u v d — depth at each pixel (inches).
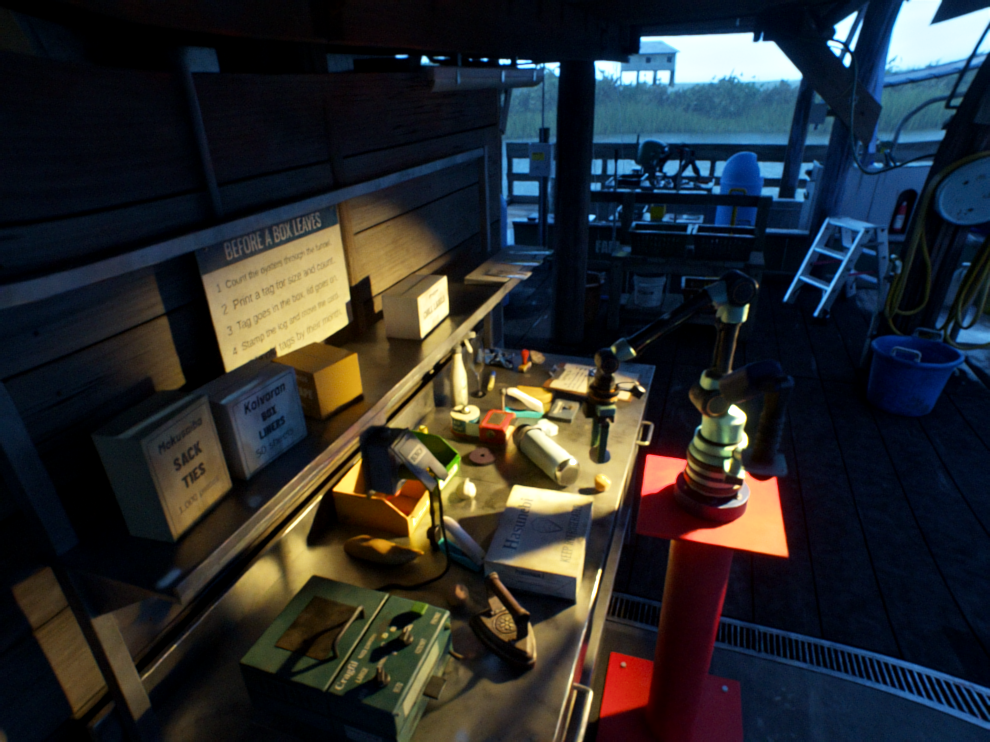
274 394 39.02
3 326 31.34
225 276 41.87
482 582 51.98
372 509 57.35
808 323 195.68
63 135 32.95
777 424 34.32
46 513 31.38
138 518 32.79
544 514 55.09
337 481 60.08
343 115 56.06
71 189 33.51
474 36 77.96
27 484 30.33
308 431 43.28
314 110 52.04
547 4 105.17
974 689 81.31
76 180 33.70
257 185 46.82
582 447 70.49
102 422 37.00
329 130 54.06
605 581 85.39
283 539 53.04
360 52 72.77
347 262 59.57
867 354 173.28
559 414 76.07
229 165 43.86
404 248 70.53
